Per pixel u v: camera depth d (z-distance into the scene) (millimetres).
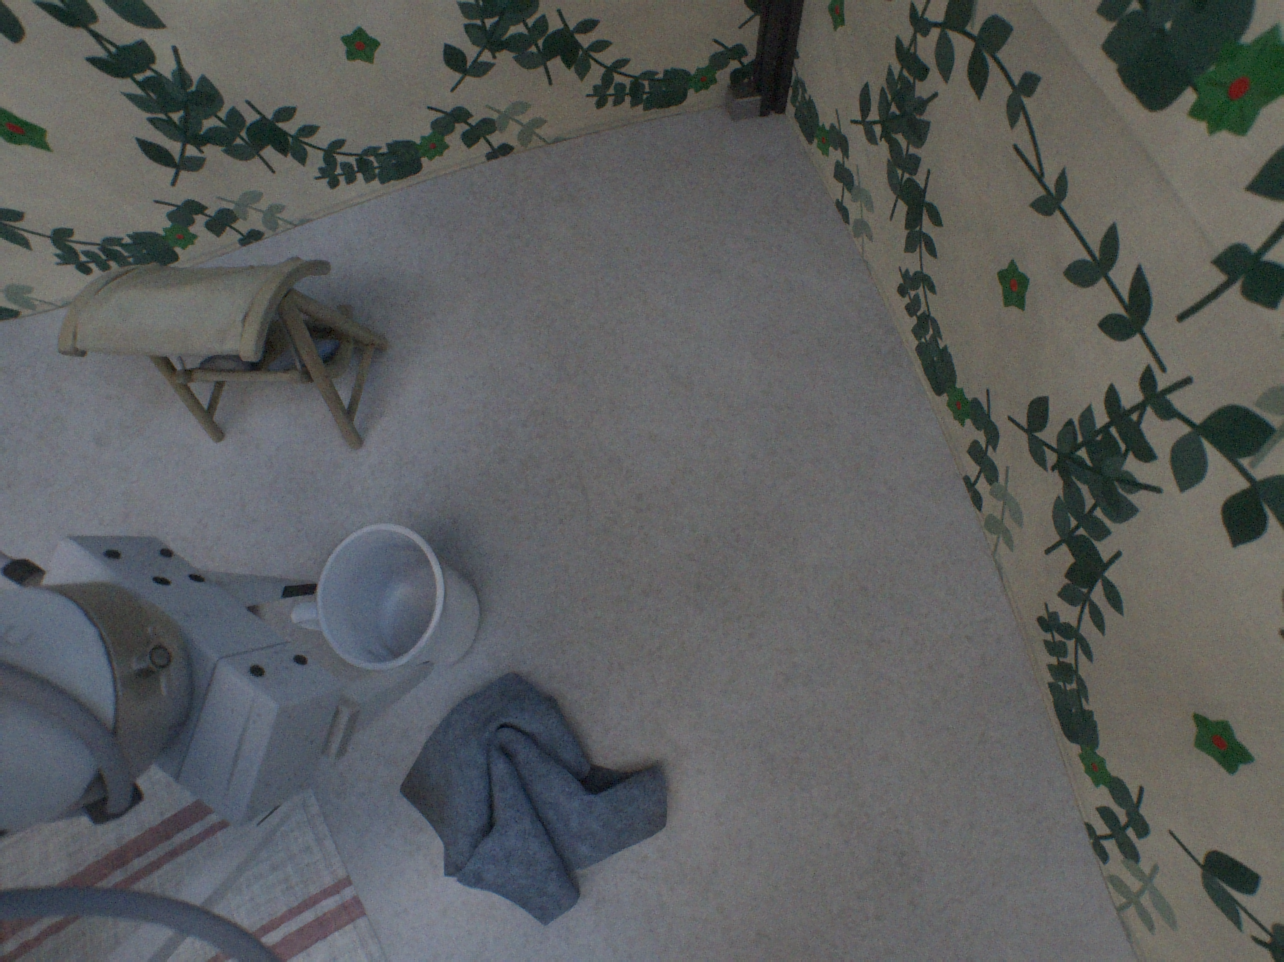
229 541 462
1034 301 340
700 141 592
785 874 391
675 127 598
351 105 474
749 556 462
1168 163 226
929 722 423
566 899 372
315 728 232
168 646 200
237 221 530
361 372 481
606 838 373
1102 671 351
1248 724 252
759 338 519
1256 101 192
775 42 519
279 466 483
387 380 508
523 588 454
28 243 476
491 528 468
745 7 506
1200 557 261
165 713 186
